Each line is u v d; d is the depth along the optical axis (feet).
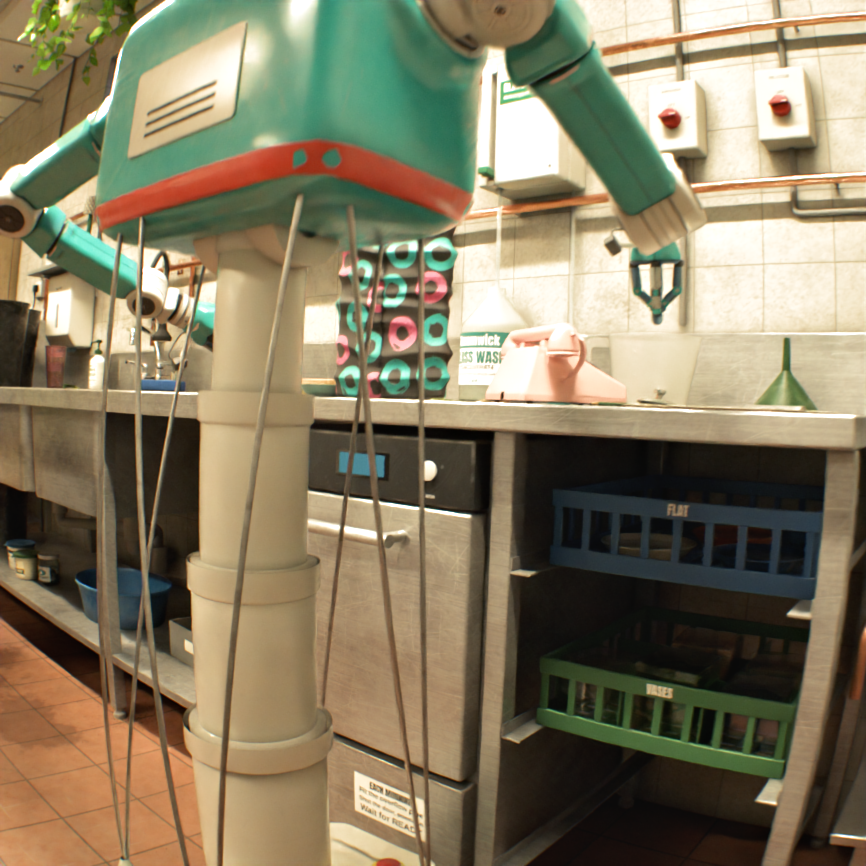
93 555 9.704
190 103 2.224
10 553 8.306
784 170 4.590
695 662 4.039
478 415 3.505
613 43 5.334
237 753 2.361
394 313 4.362
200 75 2.206
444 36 2.157
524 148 5.323
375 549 3.909
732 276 4.832
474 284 6.106
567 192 5.592
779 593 2.998
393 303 4.353
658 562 3.343
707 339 4.909
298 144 1.965
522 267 5.832
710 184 4.751
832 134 4.372
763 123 4.463
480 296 6.069
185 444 6.803
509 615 3.522
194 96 2.217
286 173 2.005
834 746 4.282
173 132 2.275
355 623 3.998
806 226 4.514
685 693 3.202
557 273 5.645
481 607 3.650
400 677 3.803
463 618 3.565
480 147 5.562
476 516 3.589
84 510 6.332
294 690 2.501
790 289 4.592
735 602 4.783
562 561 3.643
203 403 2.480
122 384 9.514
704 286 4.953
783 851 2.621
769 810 4.510
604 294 5.410
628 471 4.921
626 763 4.802
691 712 3.182
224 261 2.501
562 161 5.212
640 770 5.062
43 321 10.968
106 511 5.931
